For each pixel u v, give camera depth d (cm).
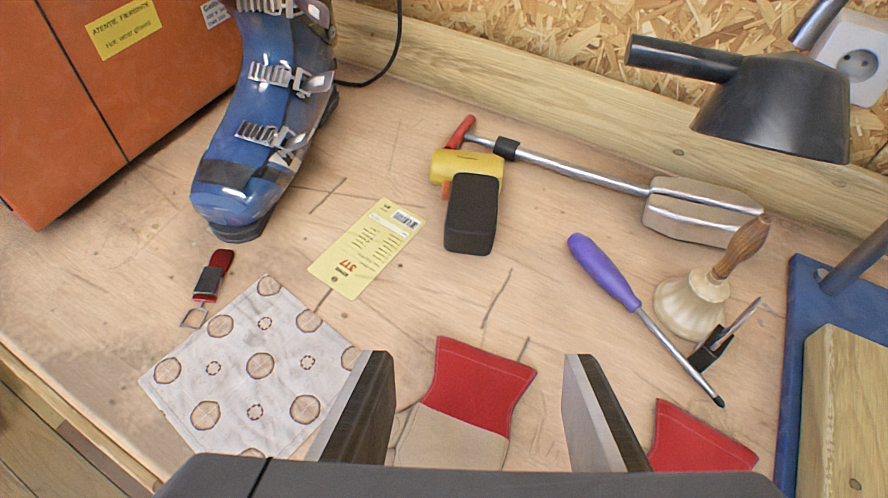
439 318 50.2
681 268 55.2
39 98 47.4
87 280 51.5
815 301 50.6
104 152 56.9
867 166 55.1
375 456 11.0
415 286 52.6
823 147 29.0
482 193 56.4
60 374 44.4
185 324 48.6
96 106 53.5
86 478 116.2
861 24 42.9
